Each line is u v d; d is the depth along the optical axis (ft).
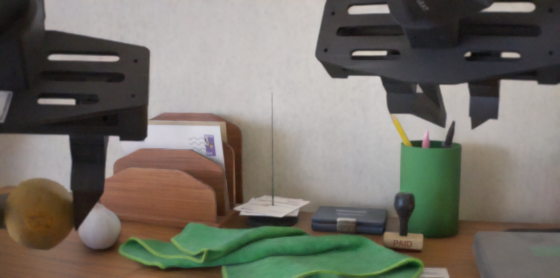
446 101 2.245
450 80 0.894
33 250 1.850
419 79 0.922
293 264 1.667
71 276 1.623
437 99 1.200
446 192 1.981
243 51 2.490
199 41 2.549
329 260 1.750
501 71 0.855
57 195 1.004
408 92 1.057
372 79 2.330
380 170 2.362
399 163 2.334
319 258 1.769
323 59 1.032
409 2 0.729
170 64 2.607
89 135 0.840
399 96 1.072
